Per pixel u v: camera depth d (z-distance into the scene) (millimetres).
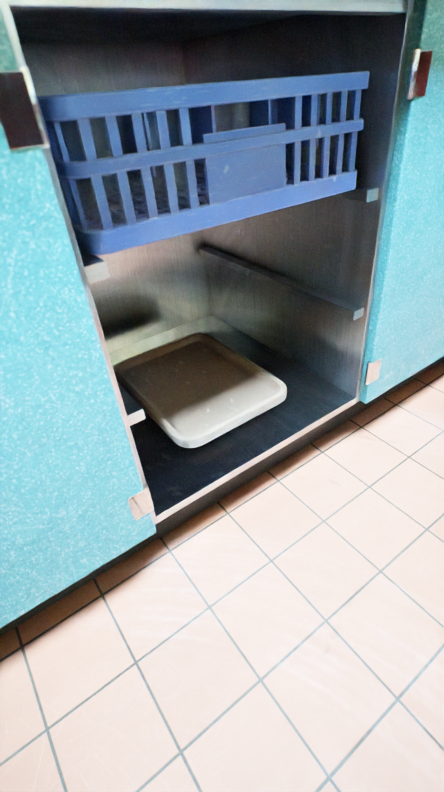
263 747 619
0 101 361
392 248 793
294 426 944
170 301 1309
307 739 623
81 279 494
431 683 670
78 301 481
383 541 877
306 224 916
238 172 589
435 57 640
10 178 391
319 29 714
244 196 612
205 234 1259
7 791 597
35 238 426
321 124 644
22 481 544
